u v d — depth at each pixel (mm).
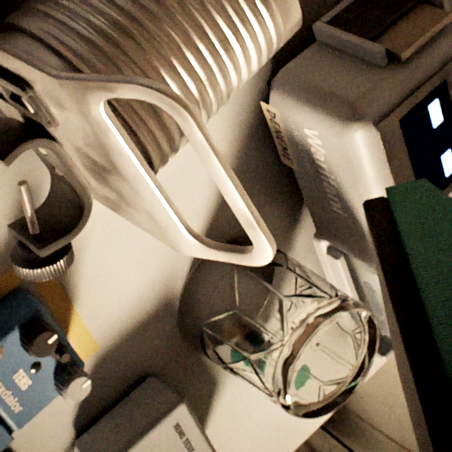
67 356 580
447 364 64
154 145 483
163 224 480
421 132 608
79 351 634
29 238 528
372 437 1848
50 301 608
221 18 482
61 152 508
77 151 490
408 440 1713
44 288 602
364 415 1803
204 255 487
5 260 579
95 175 500
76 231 530
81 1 474
